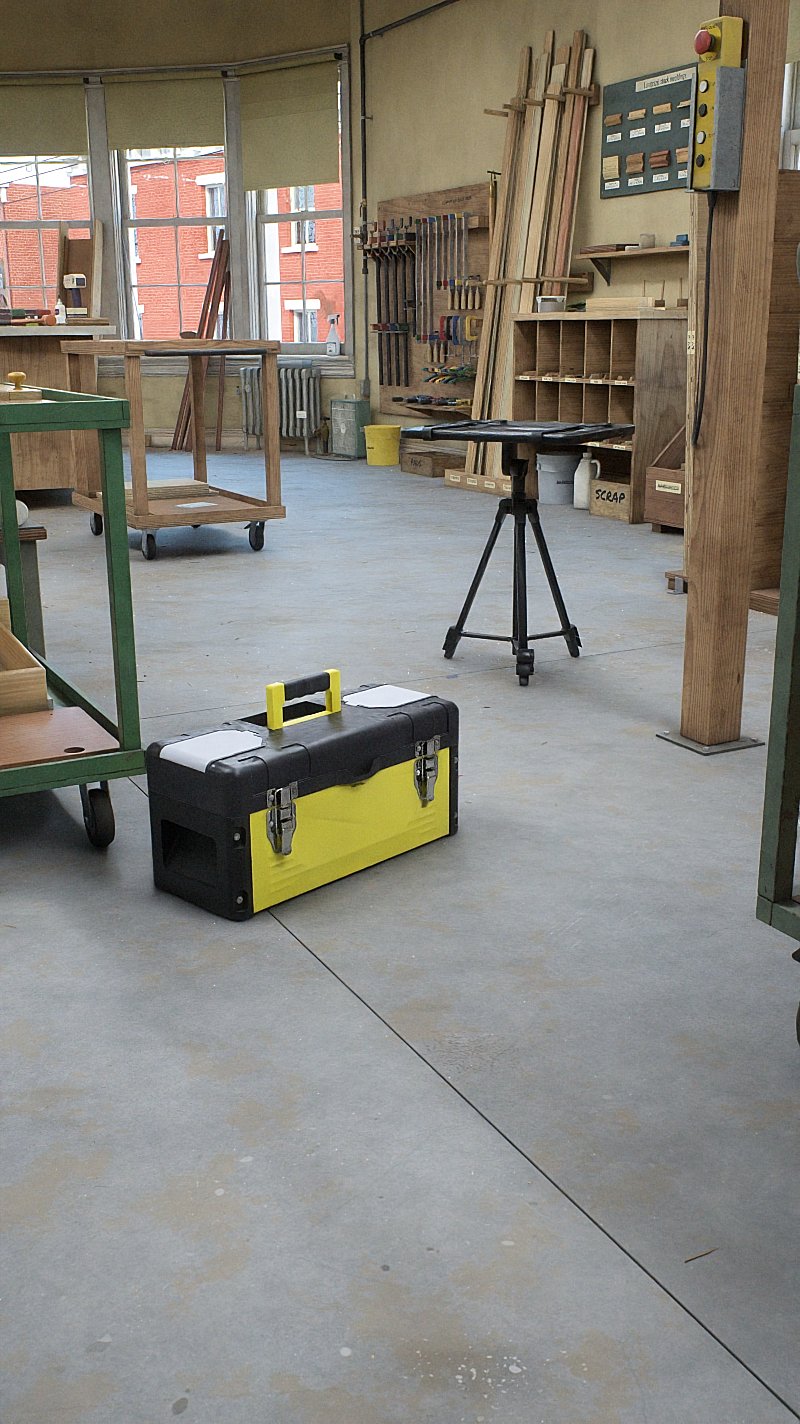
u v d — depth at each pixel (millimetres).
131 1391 1116
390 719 2167
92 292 9585
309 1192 1370
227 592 4481
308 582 4643
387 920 1996
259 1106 1522
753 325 2569
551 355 6423
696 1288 1229
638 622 3974
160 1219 1331
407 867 2190
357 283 8940
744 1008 1730
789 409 4053
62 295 9718
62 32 9319
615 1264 1261
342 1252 1281
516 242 6977
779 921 1506
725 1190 1367
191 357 5748
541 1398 1104
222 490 5765
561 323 6186
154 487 5487
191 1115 1506
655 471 5610
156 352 4754
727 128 2438
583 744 2824
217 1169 1409
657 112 6072
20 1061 1620
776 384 4035
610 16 6301
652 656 3566
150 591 4506
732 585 2706
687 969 1836
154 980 1819
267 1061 1615
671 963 1853
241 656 3607
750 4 2395
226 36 9131
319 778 2051
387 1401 1103
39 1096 1546
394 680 3348
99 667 3504
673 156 6031
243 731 2106
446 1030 1683
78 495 5617
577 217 6735
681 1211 1335
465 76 7454
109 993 1784
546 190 6704
